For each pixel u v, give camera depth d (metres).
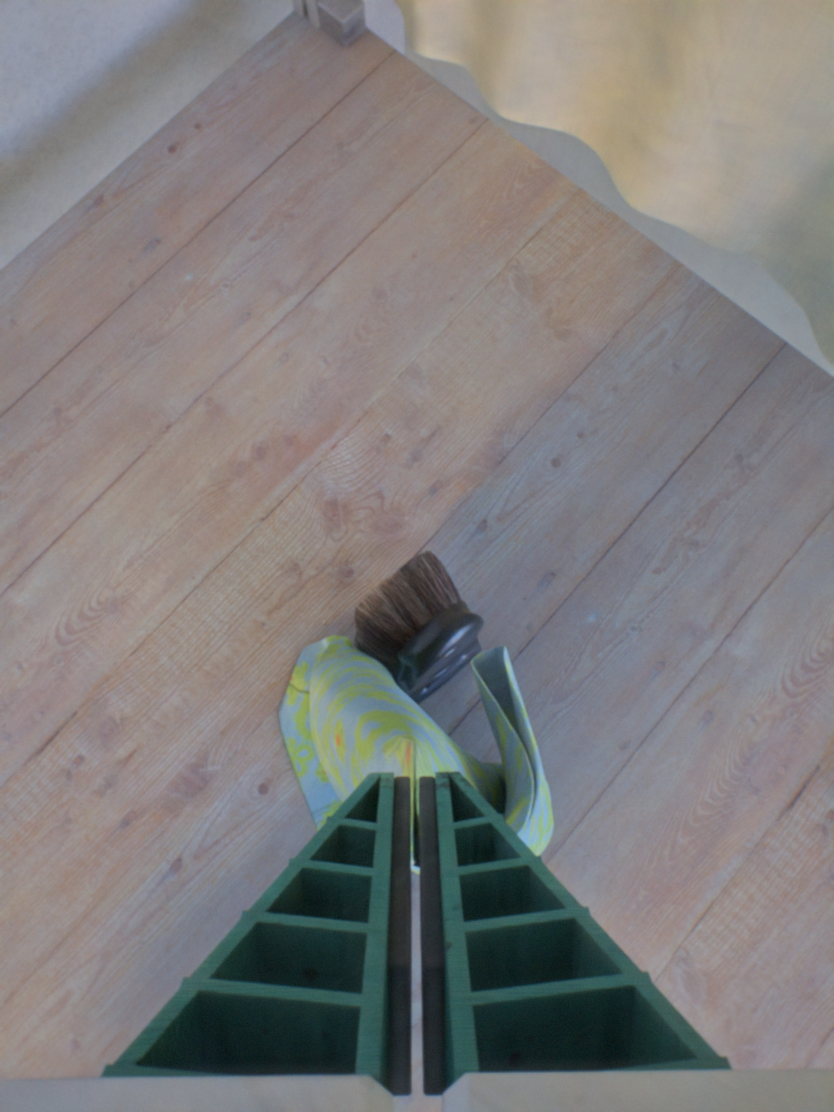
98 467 0.621
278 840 0.561
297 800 0.567
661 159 0.615
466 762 0.252
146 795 0.567
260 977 0.075
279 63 0.705
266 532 0.610
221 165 0.681
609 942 0.070
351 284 0.657
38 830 0.561
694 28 0.518
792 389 0.639
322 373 0.639
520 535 0.611
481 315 0.652
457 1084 0.051
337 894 0.082
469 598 0.600
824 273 0.614
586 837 0.562
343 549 0.607
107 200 0.673
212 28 0.782
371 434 0.628
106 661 0.588
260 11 0.814
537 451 0.626
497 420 0.631
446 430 0.629
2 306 0.651
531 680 0.586
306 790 0.566
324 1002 0.063
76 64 0.696
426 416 0.632
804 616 0.598
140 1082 0.051
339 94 0.698
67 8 0.655
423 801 0.098
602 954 0.069
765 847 0.561
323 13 0.692
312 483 0.619
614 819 0.565
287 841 0.561
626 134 0.635
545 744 0.576
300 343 0.645
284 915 0.074
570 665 0.589
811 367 0.643
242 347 0.644
